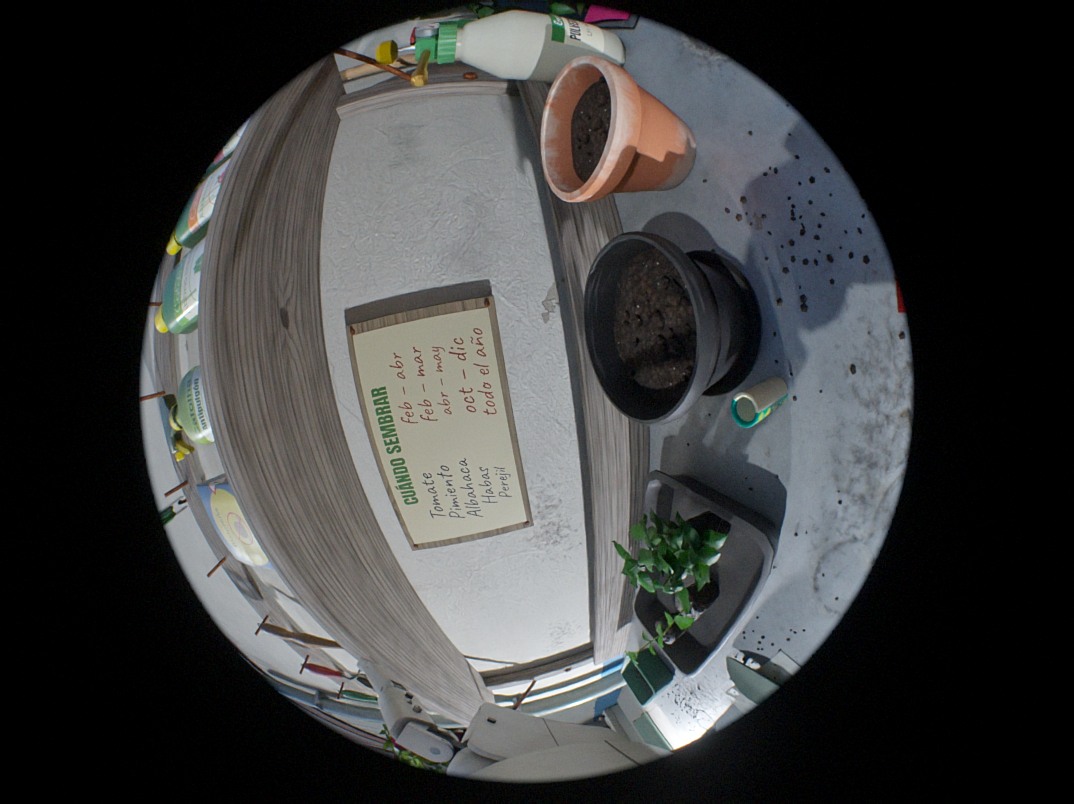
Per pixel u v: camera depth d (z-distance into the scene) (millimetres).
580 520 402
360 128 218
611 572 375
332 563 171
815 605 67
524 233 319
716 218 161
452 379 314
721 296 134
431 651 270
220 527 119
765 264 132
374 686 55
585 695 466
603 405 320
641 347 218
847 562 53
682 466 285
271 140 76
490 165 290
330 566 165
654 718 362
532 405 354
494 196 301
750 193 115
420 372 303
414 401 306
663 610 311
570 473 383
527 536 381
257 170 80
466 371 317
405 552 334
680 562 178
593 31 83
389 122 230
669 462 310
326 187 230
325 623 119
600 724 823
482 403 327
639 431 341
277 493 133
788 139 51
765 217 113
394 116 229
